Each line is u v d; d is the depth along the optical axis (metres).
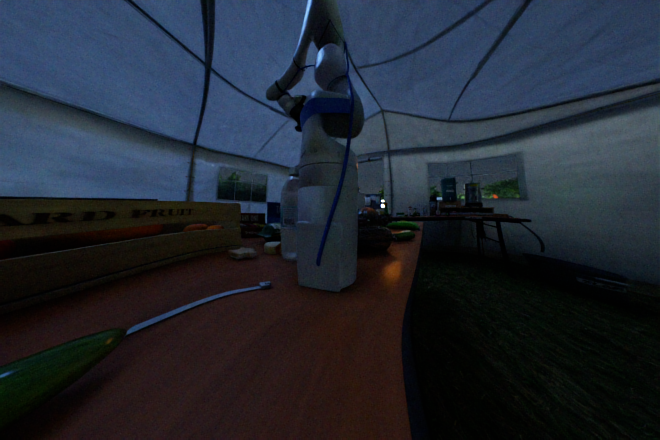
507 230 1.935
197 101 1.822
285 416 0.068
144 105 1.818
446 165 2.450
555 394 0.691
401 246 0.427
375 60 1.782
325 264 0.188
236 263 0.240
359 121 0.231
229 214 0.325
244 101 1.997
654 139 1.682
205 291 0.147
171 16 1.374
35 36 1.476
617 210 1.699
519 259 1.890
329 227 0.186
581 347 0.919
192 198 2.289
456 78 1.728
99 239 0.293
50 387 0.086
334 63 0.262
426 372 0.623
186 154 2.238
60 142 1.729
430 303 1.003
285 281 0.204
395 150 3.055
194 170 2.319
